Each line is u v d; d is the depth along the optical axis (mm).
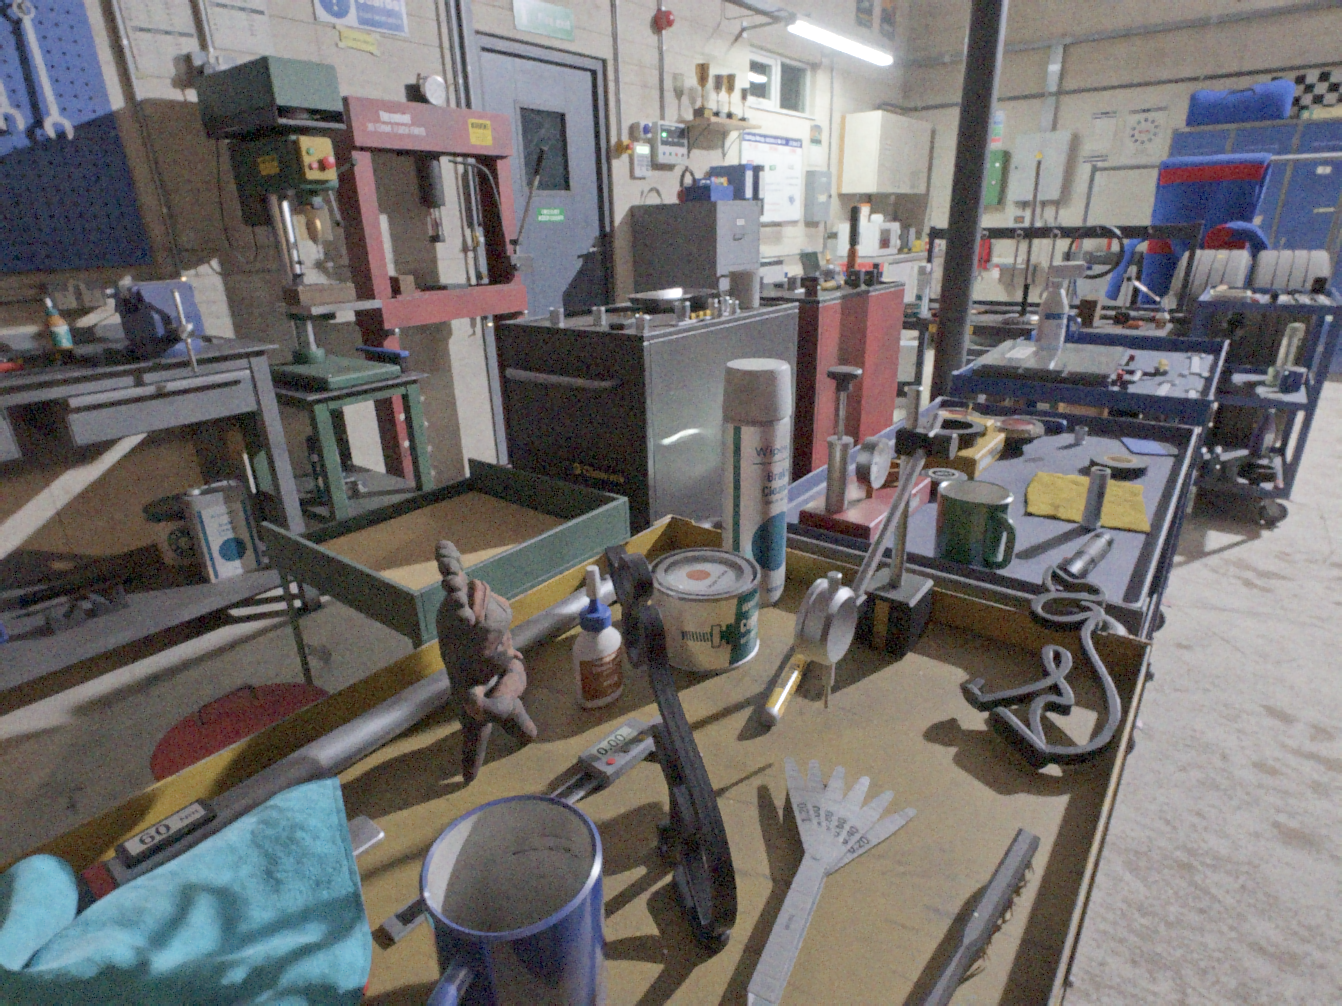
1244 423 3689
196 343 2088
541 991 311
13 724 1948
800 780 490
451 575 464
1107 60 5938
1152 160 5954
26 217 2184
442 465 3605
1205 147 5397
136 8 2303
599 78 3933
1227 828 1523
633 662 445
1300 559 2680
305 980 347
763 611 727
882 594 640
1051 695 545
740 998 365
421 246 3270
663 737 413
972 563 835
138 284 1932
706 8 4465
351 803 496
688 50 4413
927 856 444
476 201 3405
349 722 531
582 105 3920
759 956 386
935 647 659
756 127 4719
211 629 2396
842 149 6138
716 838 367
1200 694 1948
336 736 516
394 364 2697
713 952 389
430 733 563
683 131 4408
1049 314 1974
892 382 2534
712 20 4532
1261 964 1245
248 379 2174
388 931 401
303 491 2809
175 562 2435
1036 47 6157
